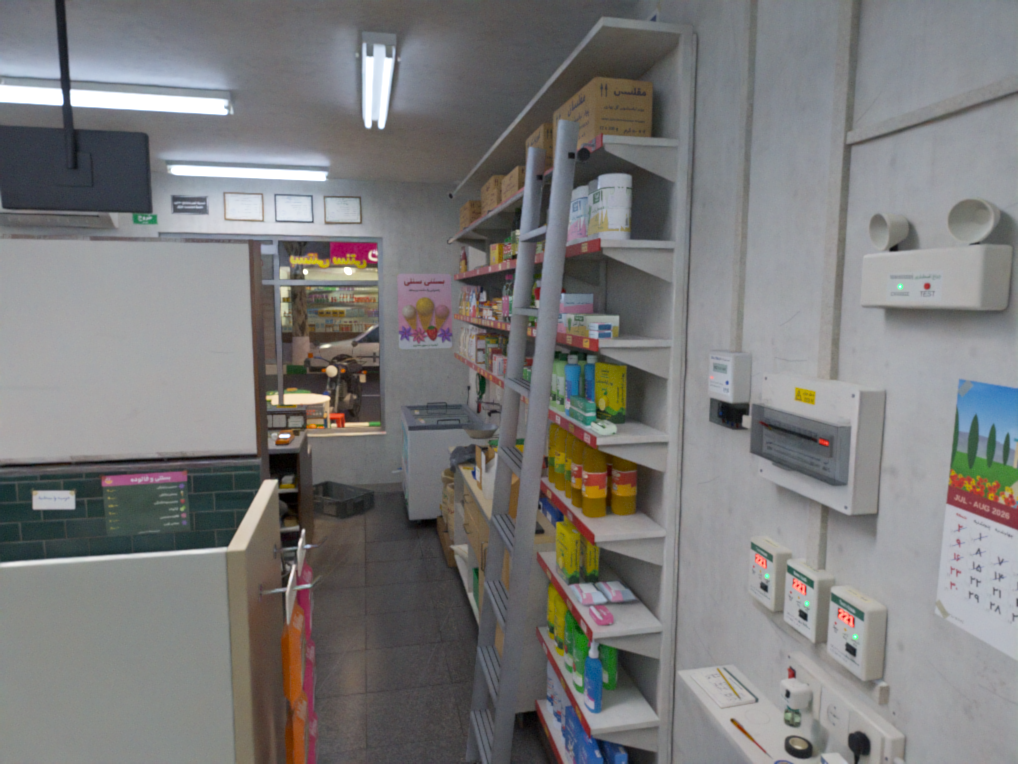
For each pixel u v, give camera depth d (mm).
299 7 2481
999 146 1064
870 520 1353
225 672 614
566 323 2421
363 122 4104
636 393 2463
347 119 4037
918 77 1215
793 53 1563
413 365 6399
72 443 2601
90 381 2589
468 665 3422
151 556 589
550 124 2729
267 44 2846
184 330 2638
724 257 1879
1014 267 1043
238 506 2700
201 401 2682
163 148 4852
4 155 2406
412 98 3606
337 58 3008
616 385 2290
